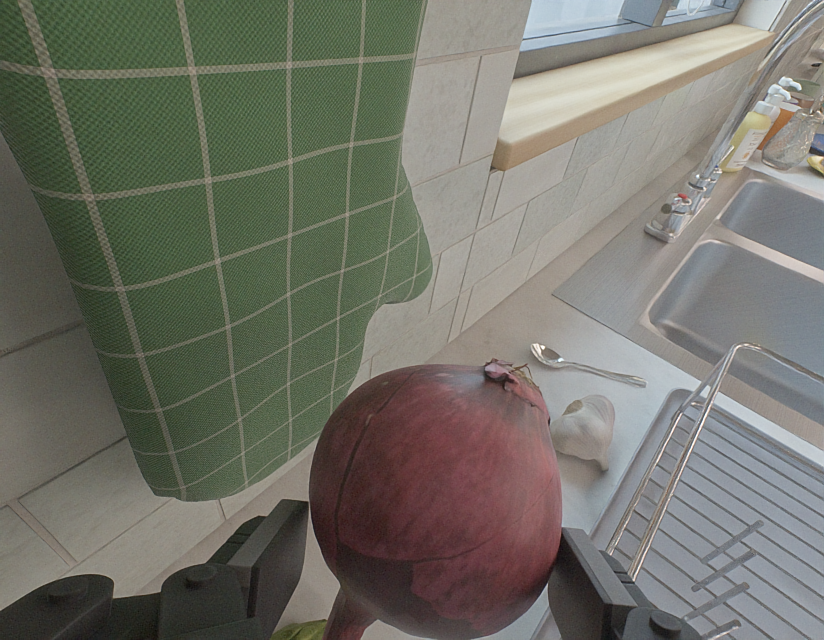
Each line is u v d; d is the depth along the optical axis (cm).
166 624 7.2
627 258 72.7
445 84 28.0
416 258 25.3
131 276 13.2
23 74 9.5
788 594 38.1
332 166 16.8
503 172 40.8
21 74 9.5
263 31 12.1
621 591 9.6
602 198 72.2
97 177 11.3
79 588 7.6
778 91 97.5
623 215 83.8
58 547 24.0
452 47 26.7
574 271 68.1
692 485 44.1
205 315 15.7
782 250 112.0
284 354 20.7
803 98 140.5
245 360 18.7
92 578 8.2
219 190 13.6
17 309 16.5
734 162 105.7
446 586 9.7
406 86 17.3
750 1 112.7
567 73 55.8
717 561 39.1
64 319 17.8
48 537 23.2
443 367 12.7
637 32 71.4
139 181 11.9
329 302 21.3
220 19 11.2
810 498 45.2
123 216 12.2
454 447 10.3
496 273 52.8
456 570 9.6
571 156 51.6
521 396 11.9
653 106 66.8
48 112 10.0
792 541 41.6
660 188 95.4
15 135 10.4
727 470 46.0
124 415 17.1
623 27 70.9
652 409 50.8
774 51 68.5
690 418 47.4
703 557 36.4
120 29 9.9
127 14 9.9
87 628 7.4
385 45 15.5
